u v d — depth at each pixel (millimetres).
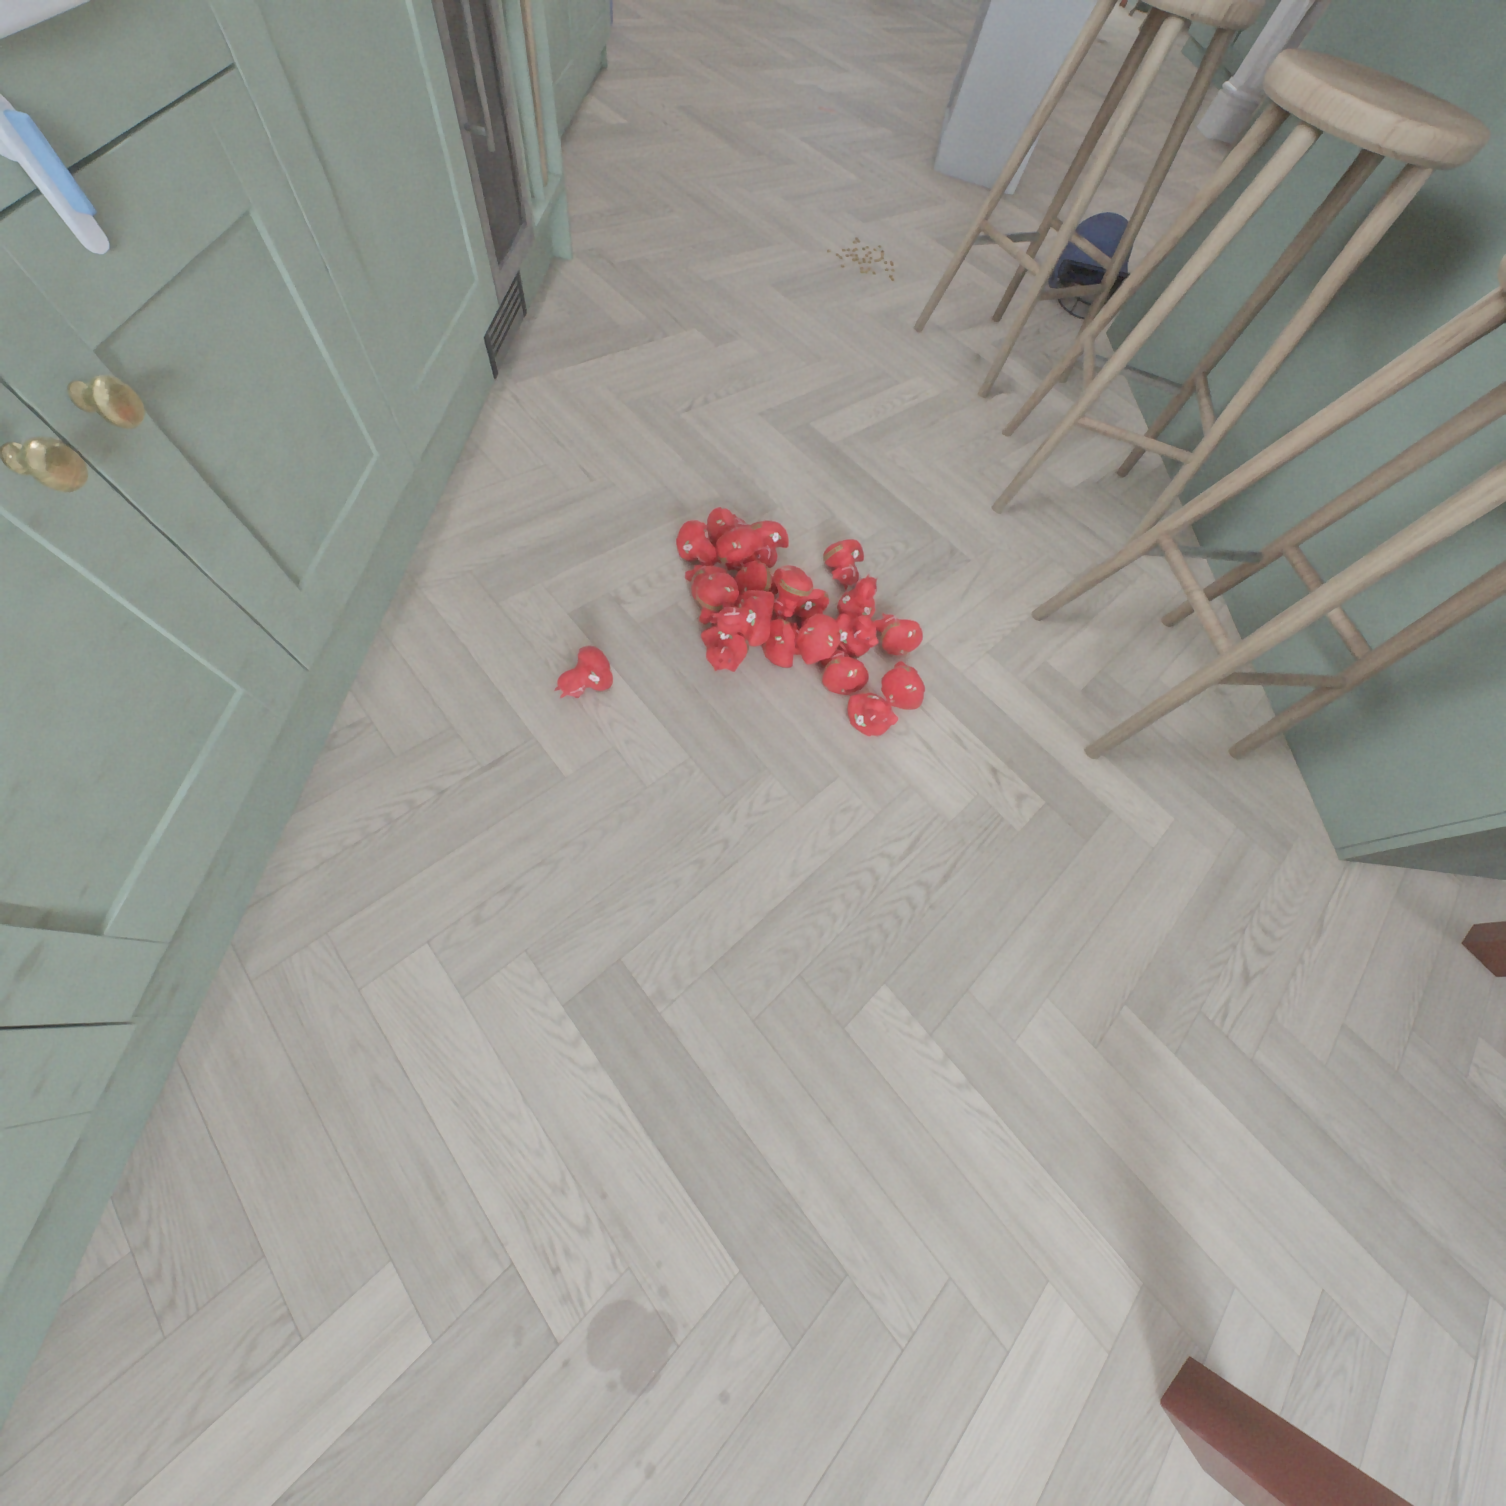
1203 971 823
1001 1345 595
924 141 2277
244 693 568
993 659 1041
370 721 802
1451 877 973
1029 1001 765
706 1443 530
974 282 1754
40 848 408
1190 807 955
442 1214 575
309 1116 594
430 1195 580
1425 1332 659
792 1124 657
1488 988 884
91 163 380
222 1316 519
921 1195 645
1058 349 1637
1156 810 942
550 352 1260
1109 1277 637
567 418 1166
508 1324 546
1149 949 826
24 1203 422
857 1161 650
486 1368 530
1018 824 889
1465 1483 602
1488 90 885
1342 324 1055
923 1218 635
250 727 581
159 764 493
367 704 813
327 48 577
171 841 506
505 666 877
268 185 520
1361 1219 704
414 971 669
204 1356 507
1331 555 1024
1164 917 853
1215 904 877
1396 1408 622
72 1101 448
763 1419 543
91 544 410
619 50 2216
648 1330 559
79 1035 446
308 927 673
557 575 974
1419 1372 641
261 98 501
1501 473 536
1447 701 841
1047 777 938
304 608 637
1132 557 914
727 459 1185
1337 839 958
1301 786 1015
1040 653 1067
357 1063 621
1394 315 973
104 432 409
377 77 656
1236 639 1172
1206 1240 668
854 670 899
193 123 444
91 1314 508
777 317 1478
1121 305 1078
